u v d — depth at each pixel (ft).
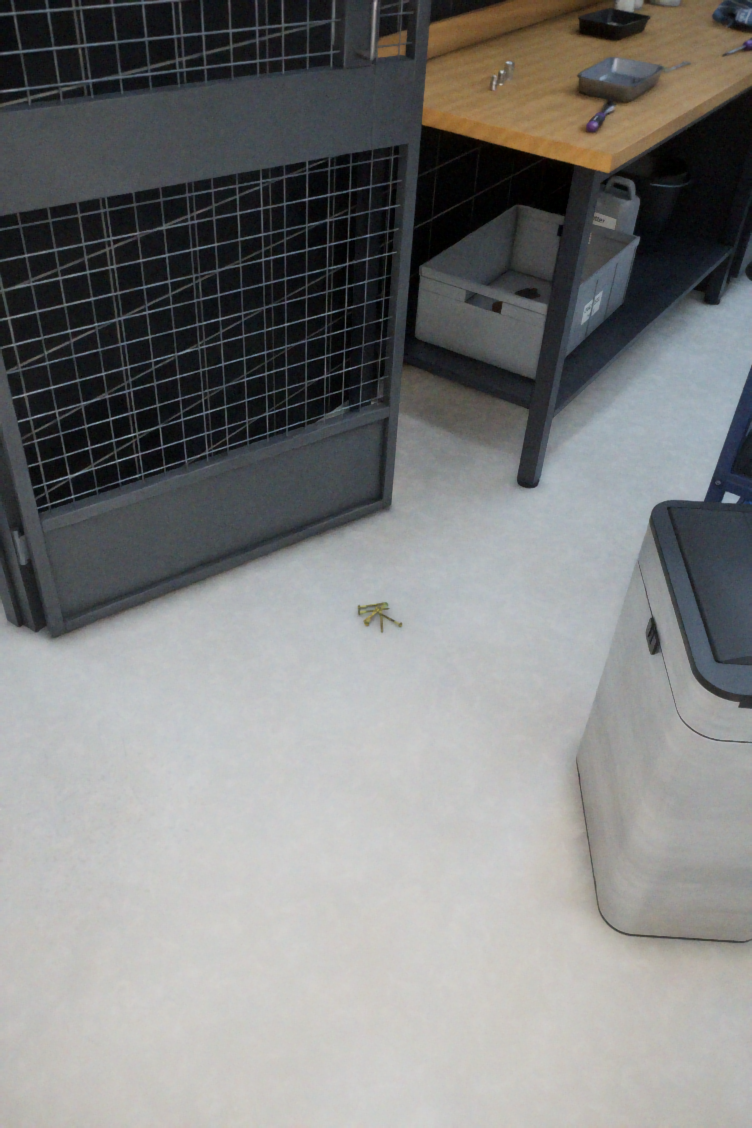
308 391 8.836
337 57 5.602
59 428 5.921
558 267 7.233
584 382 8.528
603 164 6.512
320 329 8.575
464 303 8.458
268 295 7.742
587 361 8.820
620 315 9.572
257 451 6.914
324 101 5.639
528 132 6.718
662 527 4.840
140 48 5.718
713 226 11.324
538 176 11.002
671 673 4.433
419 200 9.062
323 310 8.489
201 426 7.725
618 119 7.061
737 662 4.139
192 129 5.271
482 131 6.894
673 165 10.692
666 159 10.751
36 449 5.912
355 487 7.835
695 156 11.032
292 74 5.445
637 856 4.925
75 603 6.798
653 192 10.239
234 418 8.054
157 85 5.937
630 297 9.898
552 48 8.618
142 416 7.088
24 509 6.043
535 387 7.921
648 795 4.686
